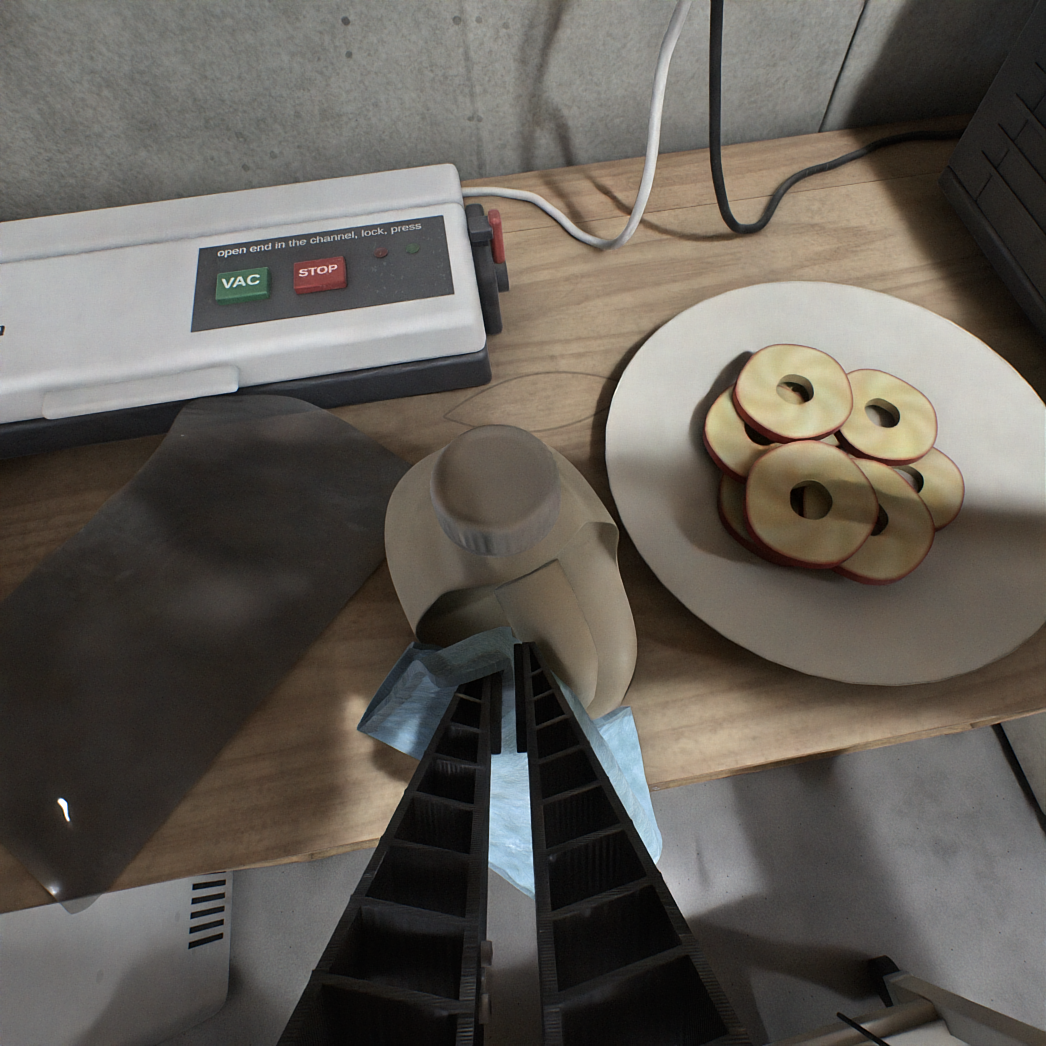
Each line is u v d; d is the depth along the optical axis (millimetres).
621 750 282
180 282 356
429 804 95
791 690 321
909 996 877
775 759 306
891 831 1090
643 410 382
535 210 482
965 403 385
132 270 361
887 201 479
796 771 1135
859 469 345
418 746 220
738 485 359
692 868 1071
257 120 440
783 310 415
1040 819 1093
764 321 413
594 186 493
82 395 333
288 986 1009
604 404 401
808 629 322
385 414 401
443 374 383
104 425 370
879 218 471
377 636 337
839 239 462
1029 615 317
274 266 359
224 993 961
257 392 369
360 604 345
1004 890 1048
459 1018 63
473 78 440
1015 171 399
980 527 352
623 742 284
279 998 1002
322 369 356
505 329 430
